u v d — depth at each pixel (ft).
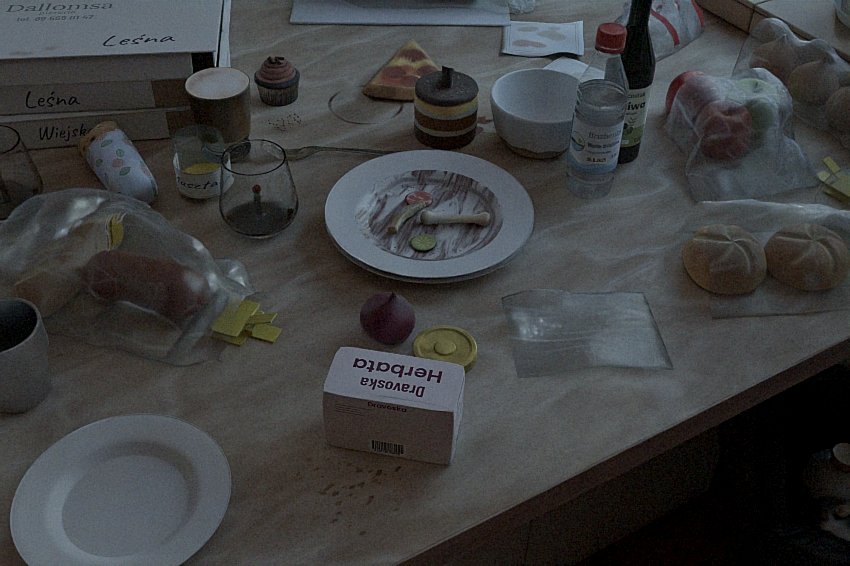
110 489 2.895
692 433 3.250
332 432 3.008
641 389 3.261
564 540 5.433
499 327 3.475
